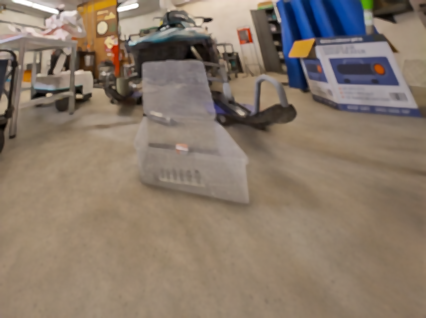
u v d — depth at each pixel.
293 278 0.317
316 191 0.515
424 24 1.281
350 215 0.434
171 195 0.523
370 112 1.142
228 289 0.306
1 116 0.801
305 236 0.389
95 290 0.312
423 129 0.881
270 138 0.855
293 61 1.731
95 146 0.850
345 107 1.207
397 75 1.107
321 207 0.460
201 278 0.323
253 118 0.720
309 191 0.516
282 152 0.728
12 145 0.899
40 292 0.313
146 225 0.431
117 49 4.034
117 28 4.234
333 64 1.277
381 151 0.704
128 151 0.789
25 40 1.152
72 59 1.515
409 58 2.028
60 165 0.703
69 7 5.609
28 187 0.584
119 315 0.280
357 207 0.456
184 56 1.304
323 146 0.761
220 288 0.308
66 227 0.435
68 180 0.610
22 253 0.379
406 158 0.652
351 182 0.544
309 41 1.421
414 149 0.708
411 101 1.061
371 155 0.680
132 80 3.152
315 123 1.015
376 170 0.594
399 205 0.456
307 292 0.298
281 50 3.964
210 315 0.276
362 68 1.195
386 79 1.129
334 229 0.402
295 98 1.609
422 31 1.893
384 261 0.337
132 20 6.799
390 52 1.139
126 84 1.637
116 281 0.324
